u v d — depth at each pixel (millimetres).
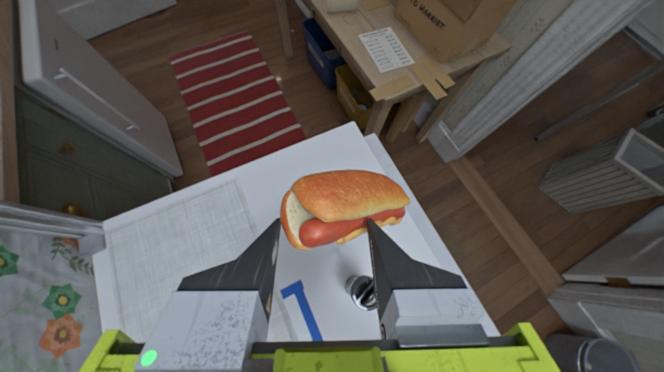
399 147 1582
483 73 1075
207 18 1974
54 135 718
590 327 1112
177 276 433
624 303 955
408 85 803
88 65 952
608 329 1034
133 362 89
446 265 460
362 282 355
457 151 1404
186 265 440
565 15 728
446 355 95
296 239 143
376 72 821
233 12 2010
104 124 902
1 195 483
